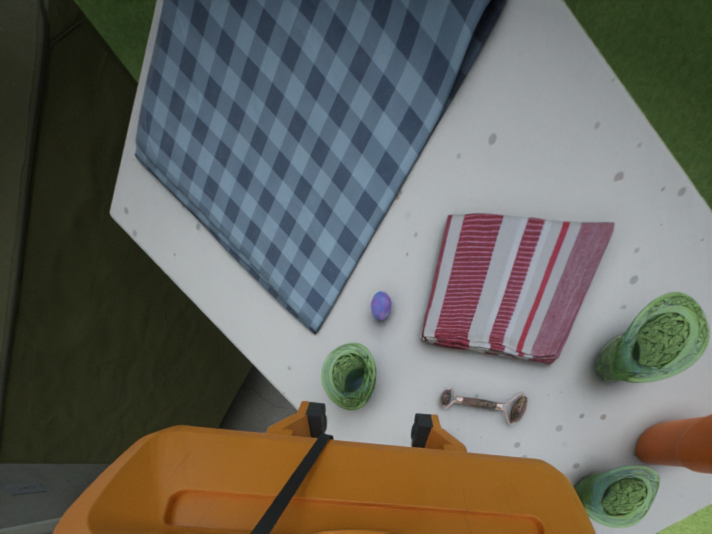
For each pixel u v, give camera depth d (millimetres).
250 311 434
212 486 82
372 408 441
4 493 1125
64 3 318
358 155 332
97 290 528
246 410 1268
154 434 92
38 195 401
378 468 95
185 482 82
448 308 360
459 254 337
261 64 325
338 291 390
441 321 366
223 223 392
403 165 327
